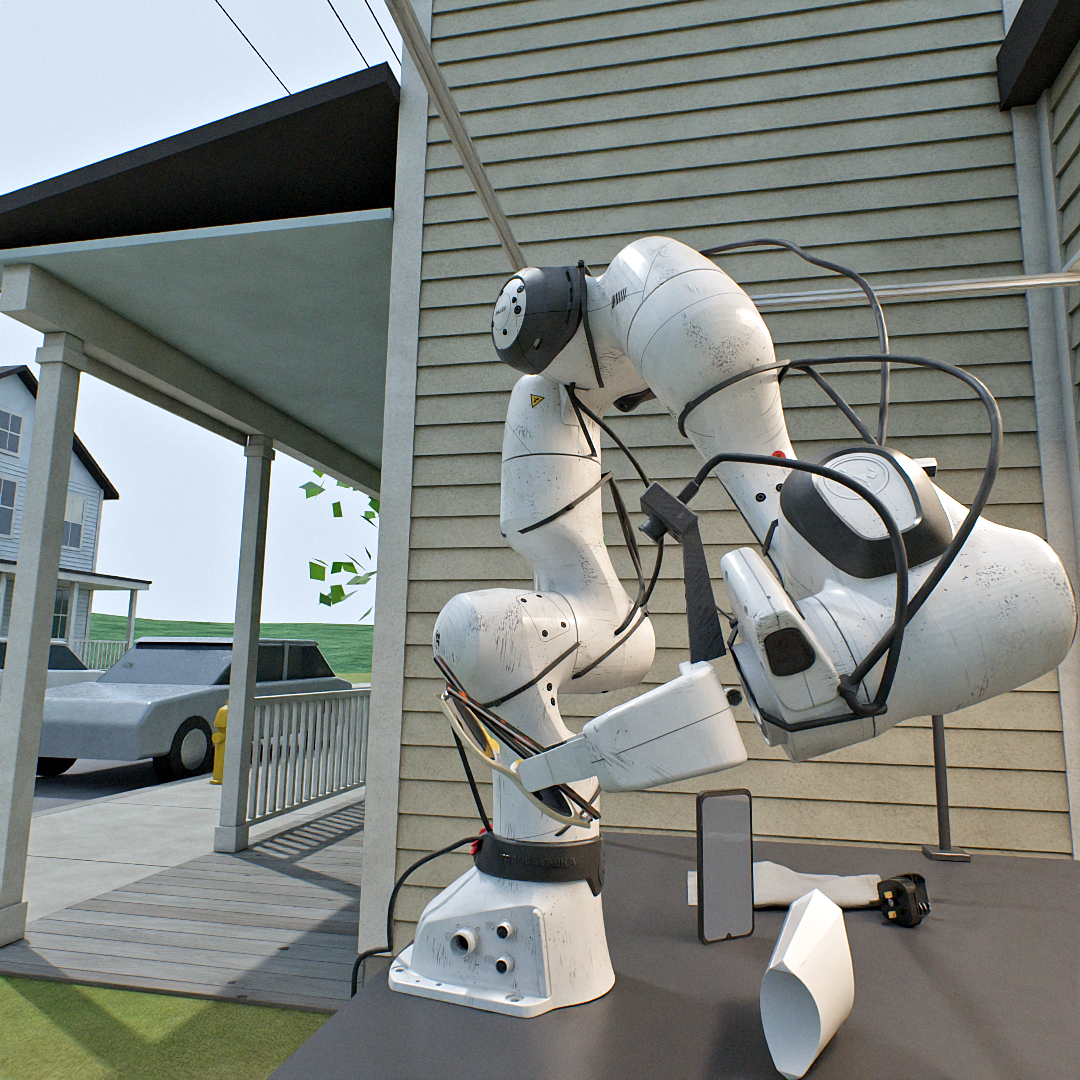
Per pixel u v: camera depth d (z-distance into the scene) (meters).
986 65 2.500
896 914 0.956
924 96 2.529
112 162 2.993
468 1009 0.709
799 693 0.418
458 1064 0.612
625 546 2.510
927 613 0.422
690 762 0.375
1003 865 1.259
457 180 2.833
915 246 2.464
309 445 5.432
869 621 0.431
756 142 2.624
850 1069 0.615
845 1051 0.643
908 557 0.441
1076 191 2.216
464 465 2.661
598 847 0.778
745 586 0.416
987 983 0.787
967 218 2.441
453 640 0.751
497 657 0.747
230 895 3.705
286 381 4.518
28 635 3.175
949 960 0.847
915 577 0.438
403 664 2.583
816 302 1.528
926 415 2.378
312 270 3.216
